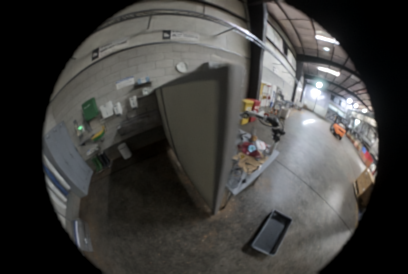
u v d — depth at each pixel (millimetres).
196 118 400
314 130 3456
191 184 1410
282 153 1942
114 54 506
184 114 512
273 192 1209
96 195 847
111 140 1520
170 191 1289
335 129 3103
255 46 1836
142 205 1030
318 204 752
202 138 425
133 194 1143
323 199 767
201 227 890
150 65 1222
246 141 1070
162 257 477
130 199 1058
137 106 1585
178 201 1170
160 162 1769
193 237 775
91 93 647
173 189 1321
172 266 395
